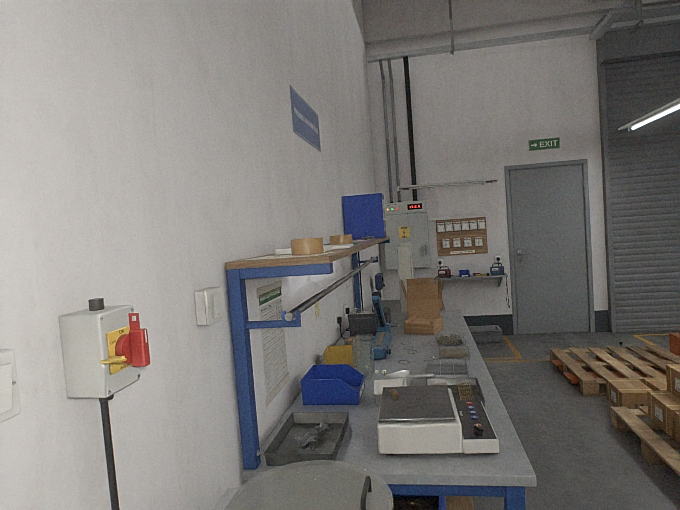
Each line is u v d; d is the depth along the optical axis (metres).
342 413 1.605
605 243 5.616
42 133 0.704
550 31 5.176
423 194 5.942
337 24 3.712
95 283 0.798
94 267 0.798
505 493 1.233
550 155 5.662
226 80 1.419
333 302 2.834
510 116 5.709
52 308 0.702
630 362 4.079
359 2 5.544
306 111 2.440
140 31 0.980
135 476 0.870
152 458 0.926
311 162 2.488
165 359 0.995
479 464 1.266
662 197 5.442
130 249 0.900
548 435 3.103
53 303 0.705
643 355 4.239
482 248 5.852
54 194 0.720
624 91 5.463
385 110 5.885
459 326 2.984
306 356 2.135
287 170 2.021
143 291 0.933
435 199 5.921
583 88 5.552
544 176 5.690
